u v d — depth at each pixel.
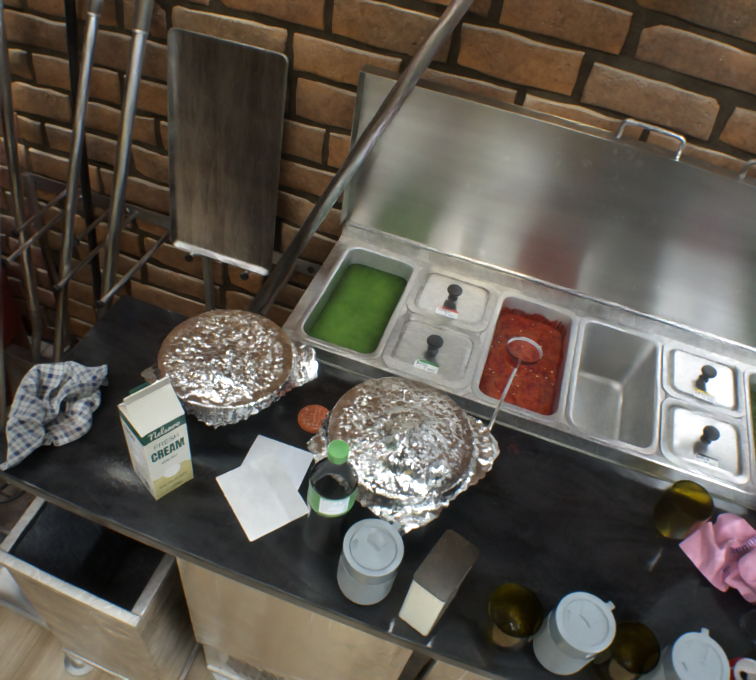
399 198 1.381
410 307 1.341
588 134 1.135
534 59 1.138
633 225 1.254
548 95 1.185
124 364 1.195
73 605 1.178
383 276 1.460
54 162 1.695
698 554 1.057
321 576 0.967
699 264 1.259
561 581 1.007
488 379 1.291
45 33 1.429
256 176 1.459
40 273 2.048
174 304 1.936
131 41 1.286
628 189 1.213
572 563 1.031
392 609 0.946
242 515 1.018
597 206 1.253
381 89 1.244
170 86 1.384
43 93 1.554
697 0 0.986
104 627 1.208
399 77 1.198
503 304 1.413
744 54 1.019
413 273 1.419
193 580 1.119
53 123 1.617
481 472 1.039
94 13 1.281
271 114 1.362
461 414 1.092
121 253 1.869
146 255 1.591
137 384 1.168
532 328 1.410
